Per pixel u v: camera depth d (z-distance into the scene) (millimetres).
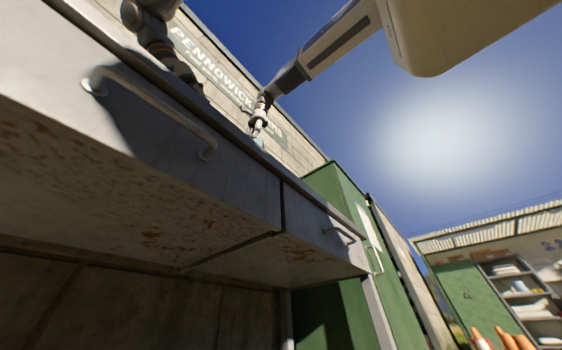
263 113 680
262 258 493
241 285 788
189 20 1589
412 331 828
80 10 216
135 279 525
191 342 557
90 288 452
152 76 269
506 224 4367
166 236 364
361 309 732
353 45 499
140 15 355
